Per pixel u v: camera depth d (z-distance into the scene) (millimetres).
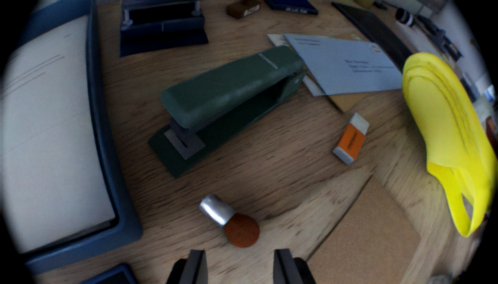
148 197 153
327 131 220
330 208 180
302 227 167
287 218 168
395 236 173
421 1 375
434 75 196
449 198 215
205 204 146
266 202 171
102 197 131
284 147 199
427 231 189
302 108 227
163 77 209
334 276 146
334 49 293
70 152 140
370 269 153
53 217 112
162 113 189
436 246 181
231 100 146
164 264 132
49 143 138
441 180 228
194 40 240
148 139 174
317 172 194
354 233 168
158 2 174
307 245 160
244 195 170
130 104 186
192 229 149
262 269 145
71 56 187
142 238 137
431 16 1130
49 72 171
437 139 200
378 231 173
